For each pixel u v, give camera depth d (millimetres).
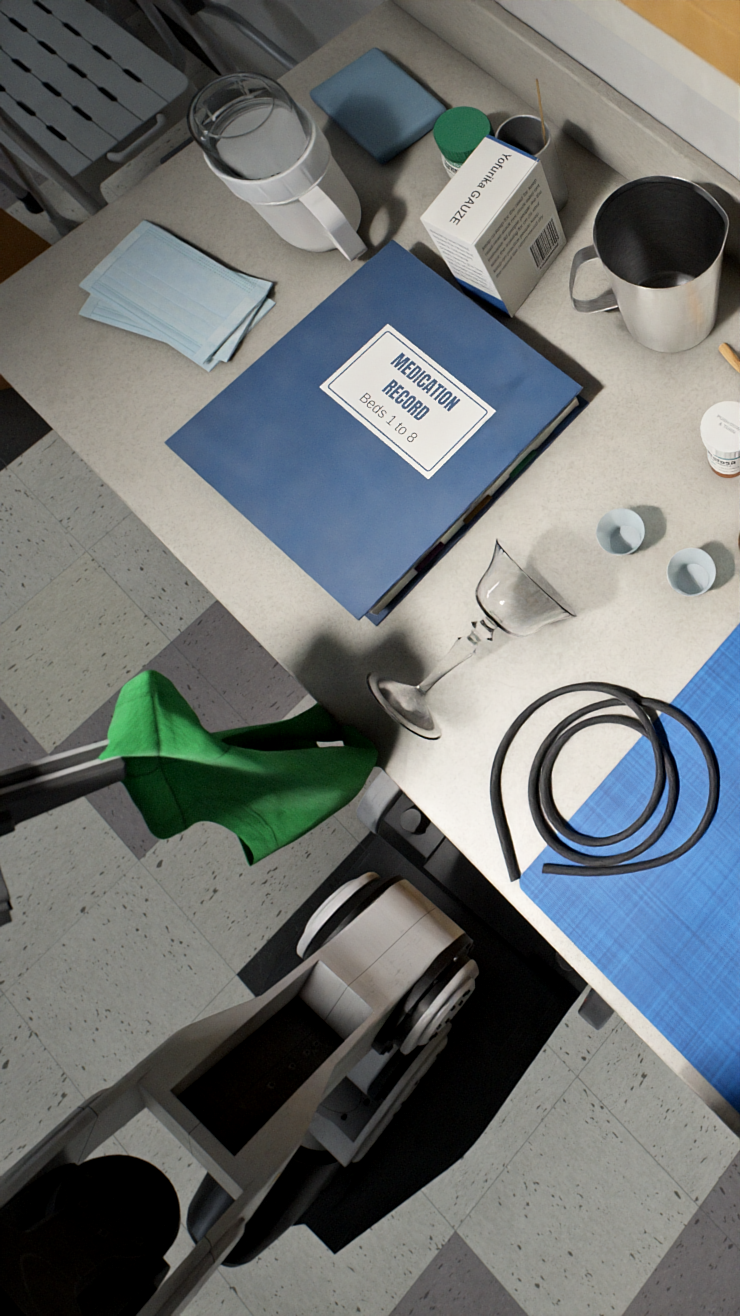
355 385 704
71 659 1539
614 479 721
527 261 745
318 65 862
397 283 737
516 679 664
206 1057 671
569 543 701
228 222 798
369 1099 1118
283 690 1528
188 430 688
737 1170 1304
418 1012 828
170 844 1441
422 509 670
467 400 701
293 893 1419
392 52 869
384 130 814
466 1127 1175
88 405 734
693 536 705
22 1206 563
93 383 741
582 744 649
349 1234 1133
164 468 716
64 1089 1322
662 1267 1263
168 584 1587
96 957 1383
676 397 747
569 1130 1317
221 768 493
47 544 1608
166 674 1533
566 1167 1302
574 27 708
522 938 1234
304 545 659
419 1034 825
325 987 787
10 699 1514
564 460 725
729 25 235
